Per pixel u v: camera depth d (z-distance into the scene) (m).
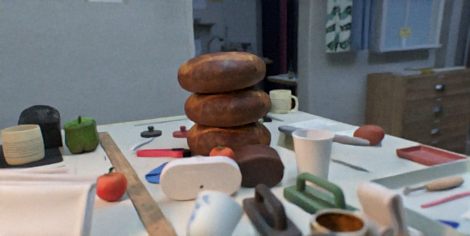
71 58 2.154
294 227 0.592
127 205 0.737
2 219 0.582
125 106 2.330
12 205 0.588
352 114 3.119
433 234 0.587
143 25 2.279
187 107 0.986
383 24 2.957
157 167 0.902
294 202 0.711
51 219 0.586
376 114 3.063
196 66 0.932
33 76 2.097
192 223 0.548
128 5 2.222
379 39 2.990
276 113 1.500
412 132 2.921
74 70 2.173
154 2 2.279
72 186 0.606
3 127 2.090
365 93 3.130
